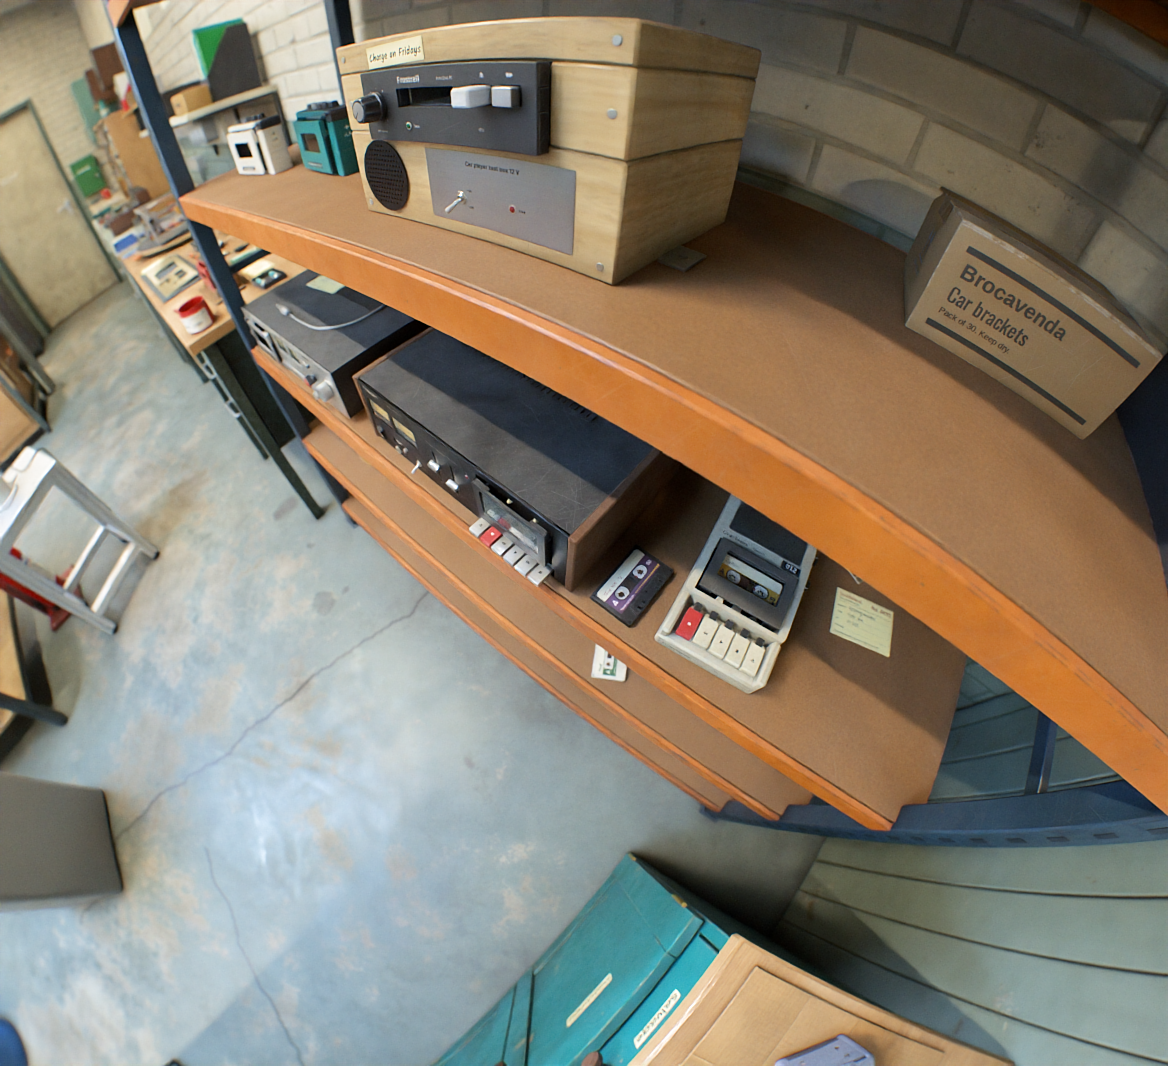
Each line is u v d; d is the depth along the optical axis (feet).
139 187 5.306
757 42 1.133
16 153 5.178
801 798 2.241
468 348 2.088
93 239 8.696
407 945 2.704
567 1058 1.102
